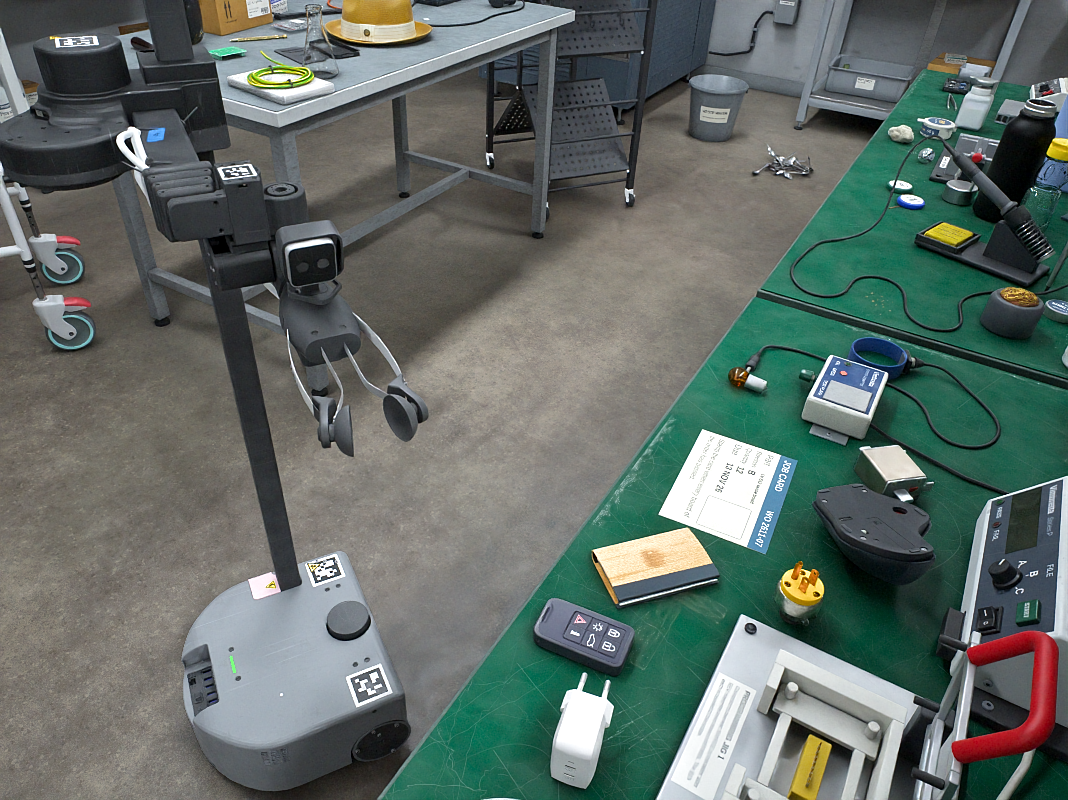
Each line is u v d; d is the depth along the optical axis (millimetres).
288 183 750
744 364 976
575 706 543
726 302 2617
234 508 1780
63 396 2074
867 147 1637
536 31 2345
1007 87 2056
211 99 885
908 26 4097
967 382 966
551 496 1853
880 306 1107
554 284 2666
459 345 2346
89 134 795
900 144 1661
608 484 1894
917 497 796
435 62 1983
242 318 1077
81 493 1797
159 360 2221
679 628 659
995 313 1049
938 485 814
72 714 1373
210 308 2452
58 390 2094
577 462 1952
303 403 2094
